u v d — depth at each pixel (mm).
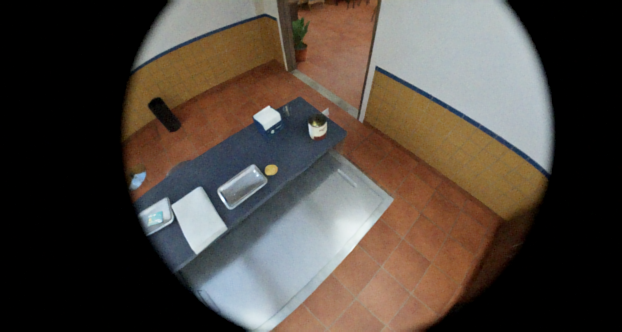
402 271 1507
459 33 1172
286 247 843
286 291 740
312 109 1125
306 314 1288
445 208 1863
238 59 2828
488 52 1107
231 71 2859
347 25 4565
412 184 2023
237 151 922
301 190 1020
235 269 776
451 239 1672
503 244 1374
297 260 811
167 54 2042
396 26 1467
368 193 1025
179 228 677
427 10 1230
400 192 1962
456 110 1507
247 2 2400
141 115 2163
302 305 1328
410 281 1457
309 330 1211
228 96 2780
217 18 2251
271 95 2822
